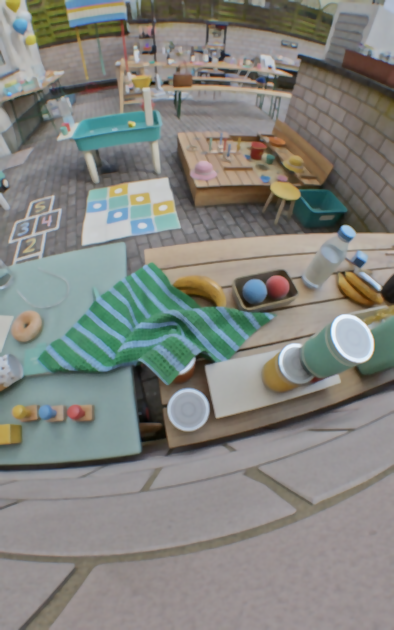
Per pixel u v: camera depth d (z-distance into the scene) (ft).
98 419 1.349
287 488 0.420
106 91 13.032
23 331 1.492
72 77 12.810
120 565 0.225
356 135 4.387
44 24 8.439
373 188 4.472
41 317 1.645
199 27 11.410
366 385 1.604
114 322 1.649
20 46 6.242
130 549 0.270
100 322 1.642
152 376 3.810
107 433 1.315
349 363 0.867
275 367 1.216
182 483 0.645
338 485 0.341
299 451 0.702
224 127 9.053
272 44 13.000
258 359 1.513
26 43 6.508
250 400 1.387
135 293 1.894
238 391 1.410
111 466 1.199
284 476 0.490
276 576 0.166
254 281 1.733
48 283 1.795
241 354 1.677
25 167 7.093
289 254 2.187
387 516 0.196
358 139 4.372
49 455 1.212
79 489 0.689
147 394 3.668
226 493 0.474
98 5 1.819
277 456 0.706
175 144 7.825
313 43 12.718
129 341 1.517
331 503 0.298
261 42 12.842
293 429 1.215
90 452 1.252
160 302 1.829
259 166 6.483
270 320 1.821
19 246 5.045
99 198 5.945
